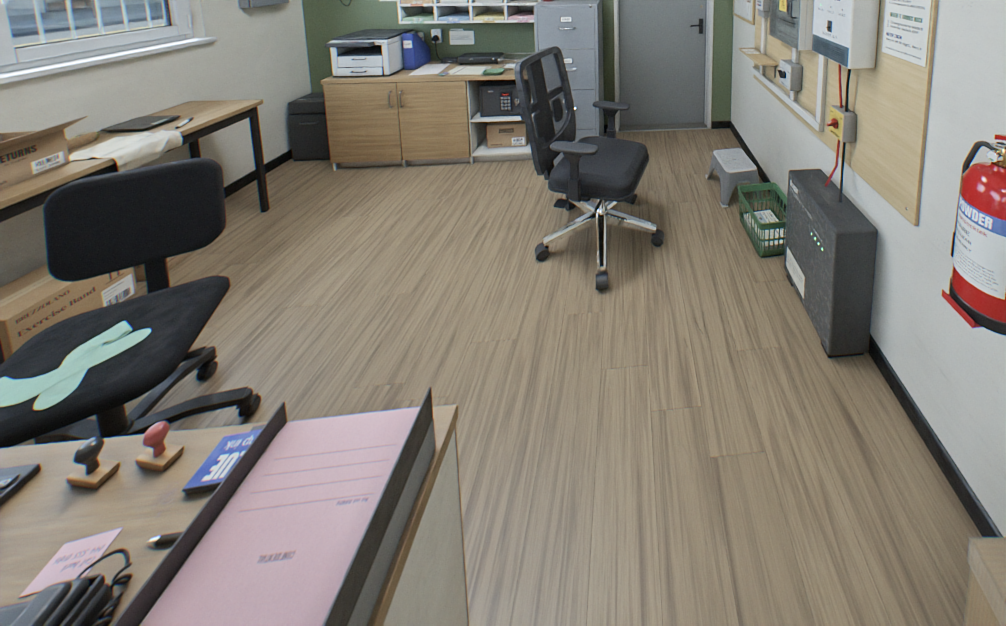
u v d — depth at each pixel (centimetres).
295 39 309.0
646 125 366.5
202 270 194.9
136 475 65.3
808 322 168.3
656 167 292.8
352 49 297.0
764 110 273.6
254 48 274.8
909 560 101.7
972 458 110.1
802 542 104.8
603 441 126.5
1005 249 87.1
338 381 144.1
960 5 113.2
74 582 50.3
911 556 102.4
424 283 187.6
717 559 101.7
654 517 109.3
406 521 59.9
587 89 281.7
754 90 294.6
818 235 158.2
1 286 163.0
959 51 113.6
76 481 63.6
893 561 101.5
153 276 136.4
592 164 203.0
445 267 197.4
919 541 105.0
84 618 49.5
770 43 257.2
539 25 272.2
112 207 127.4
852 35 146.4
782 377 146.1
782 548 103.7
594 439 127.0
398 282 188.1
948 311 118.0
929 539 105.4
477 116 298.1
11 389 101.8
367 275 192.2
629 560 101.5
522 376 146.1
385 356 153.2
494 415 133.6
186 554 50.7
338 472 59.2
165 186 133.4
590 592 96.4
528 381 144.3
